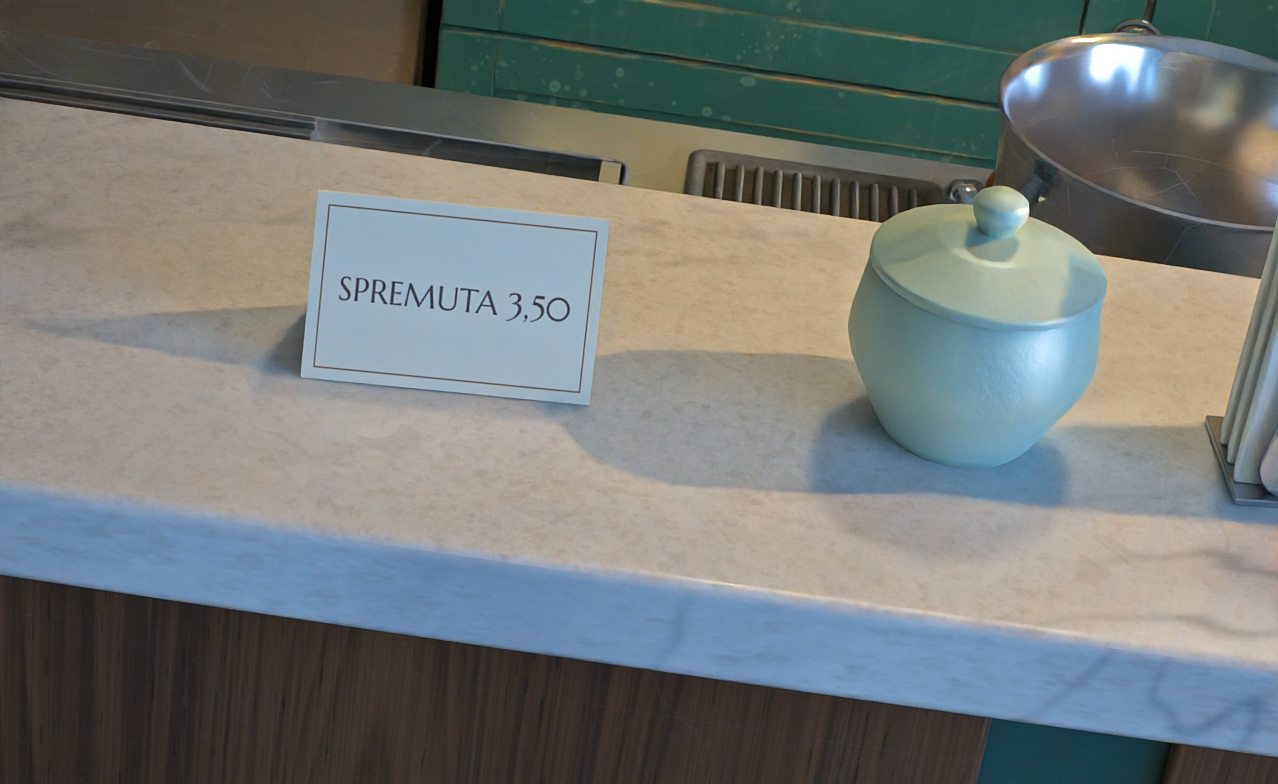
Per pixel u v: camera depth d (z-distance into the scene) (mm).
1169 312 1159
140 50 1680
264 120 1573
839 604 967
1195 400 1105
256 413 1016
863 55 2865
